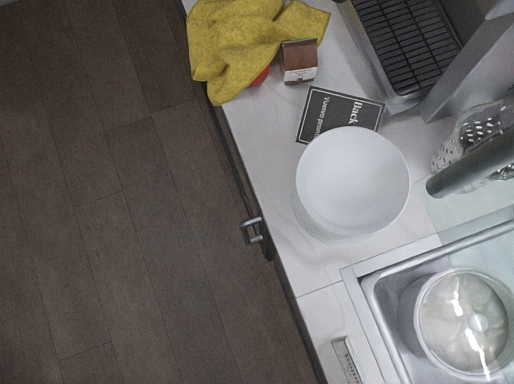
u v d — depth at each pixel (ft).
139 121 5.691
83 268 5.272
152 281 5.231
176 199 5.454
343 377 2.331
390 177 2.120
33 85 5.817
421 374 2.621
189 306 5.162
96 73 5.849
